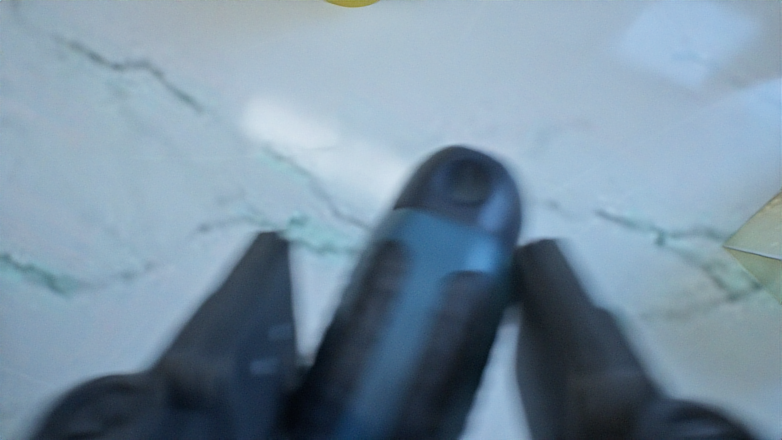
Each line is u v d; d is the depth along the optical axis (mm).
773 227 315
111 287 382
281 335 84
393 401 78
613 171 349
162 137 372
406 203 92
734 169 342
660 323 352
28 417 394
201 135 370
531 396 81
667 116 344
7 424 396
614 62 344
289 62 362
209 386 61
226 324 67
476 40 351
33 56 376
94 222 380
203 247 375
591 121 348
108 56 372
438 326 81
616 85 345
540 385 75
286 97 363
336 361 81
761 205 342
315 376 84
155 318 381
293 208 368
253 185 369
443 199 90
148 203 376
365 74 358
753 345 348
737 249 327
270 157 367
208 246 374
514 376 95
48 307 387
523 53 349
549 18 346
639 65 343
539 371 76
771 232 313
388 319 82
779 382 348
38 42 375
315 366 86
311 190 366
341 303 91
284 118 364
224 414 63
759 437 50
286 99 363
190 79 368
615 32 343
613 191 349
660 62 342
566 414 62
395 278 84
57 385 390
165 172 373
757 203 342
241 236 372
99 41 372
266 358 77
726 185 343
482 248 86
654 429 51
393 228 89
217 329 64
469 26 350
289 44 361
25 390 393
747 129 340
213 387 61
